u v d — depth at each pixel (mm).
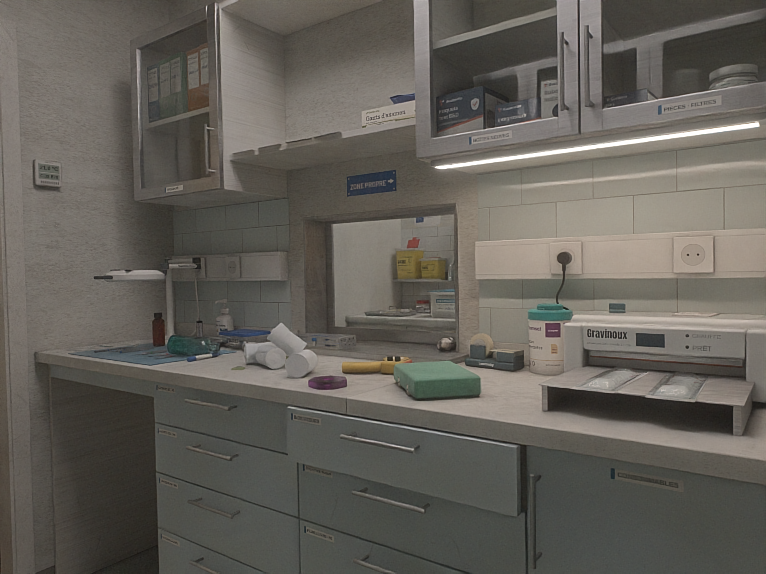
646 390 1045
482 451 1070
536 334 1501
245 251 2337
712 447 878
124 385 1876
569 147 1301
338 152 1878
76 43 2270
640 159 1459
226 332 2129
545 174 1603
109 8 2377
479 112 1442
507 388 1336
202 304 2510
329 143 1744
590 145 1278
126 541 2416
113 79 2391
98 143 2341
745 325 1154
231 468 1546
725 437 927
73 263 2262
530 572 1060
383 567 1258
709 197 1372
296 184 2169
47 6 2183
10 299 2071
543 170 1606
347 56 2007
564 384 1112
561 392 1181
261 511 1482
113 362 1841
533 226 1628
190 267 2271
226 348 2135
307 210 2140
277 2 1908
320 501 1360
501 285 1690
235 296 2381
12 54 2075
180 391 1668
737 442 900
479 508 1116
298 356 1507
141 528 2471
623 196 1485
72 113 2258
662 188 1431
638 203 1465
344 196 2035
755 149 1316
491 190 1699
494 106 1479
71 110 2255
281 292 2224
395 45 1888
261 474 1477
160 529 1750
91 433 2298
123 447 2405
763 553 847
